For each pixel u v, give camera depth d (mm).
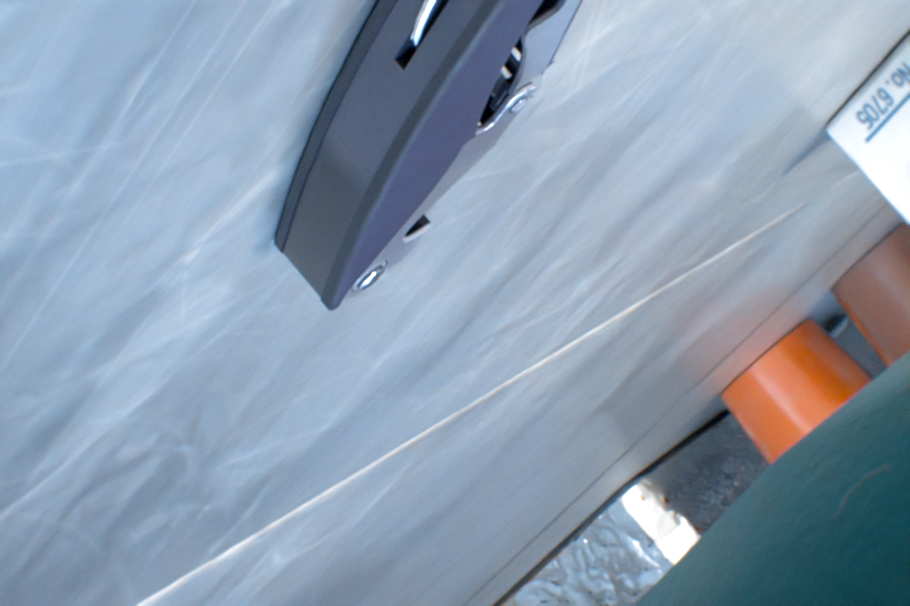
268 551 546
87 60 201
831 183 776
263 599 617
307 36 240
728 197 607
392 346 432
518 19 241
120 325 282
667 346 850
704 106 457
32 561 362
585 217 467
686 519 1439
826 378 1330
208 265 288
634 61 371
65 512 349
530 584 1520
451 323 458
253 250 298
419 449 587
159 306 288
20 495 319
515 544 1185
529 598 1521
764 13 418
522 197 400
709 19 386
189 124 236
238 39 225
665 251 608
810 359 1335
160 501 396
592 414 865
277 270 316
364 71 253
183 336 310
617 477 1339
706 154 514
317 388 413
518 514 1023
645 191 495
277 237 296
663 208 537
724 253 726
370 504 610
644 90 398
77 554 383
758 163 592
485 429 655
